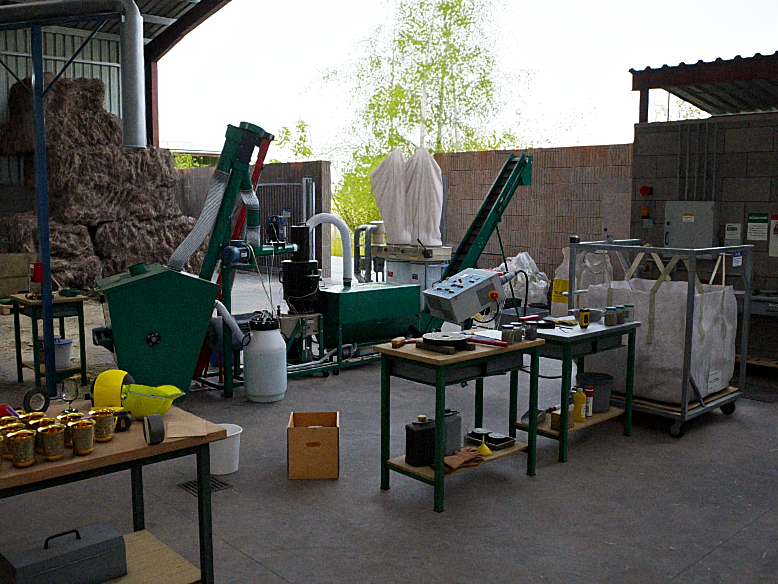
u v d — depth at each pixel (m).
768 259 7.509
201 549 2.994
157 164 14.425
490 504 4.352
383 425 4.525
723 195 7.797
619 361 5.900
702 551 3.744
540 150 11.861
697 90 8.893
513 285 11.578
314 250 16.136
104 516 4.134
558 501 4.395
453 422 4.593
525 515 4.198
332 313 7.616
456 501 4.396
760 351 7.637
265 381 6.469
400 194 12.221
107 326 6.357
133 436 2.833
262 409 6.313
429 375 4.286
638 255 6.541
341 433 5.677
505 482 4.696
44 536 3.869
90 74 16.580
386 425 4.521
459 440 4.668
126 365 5.973
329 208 16.240
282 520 4.118
